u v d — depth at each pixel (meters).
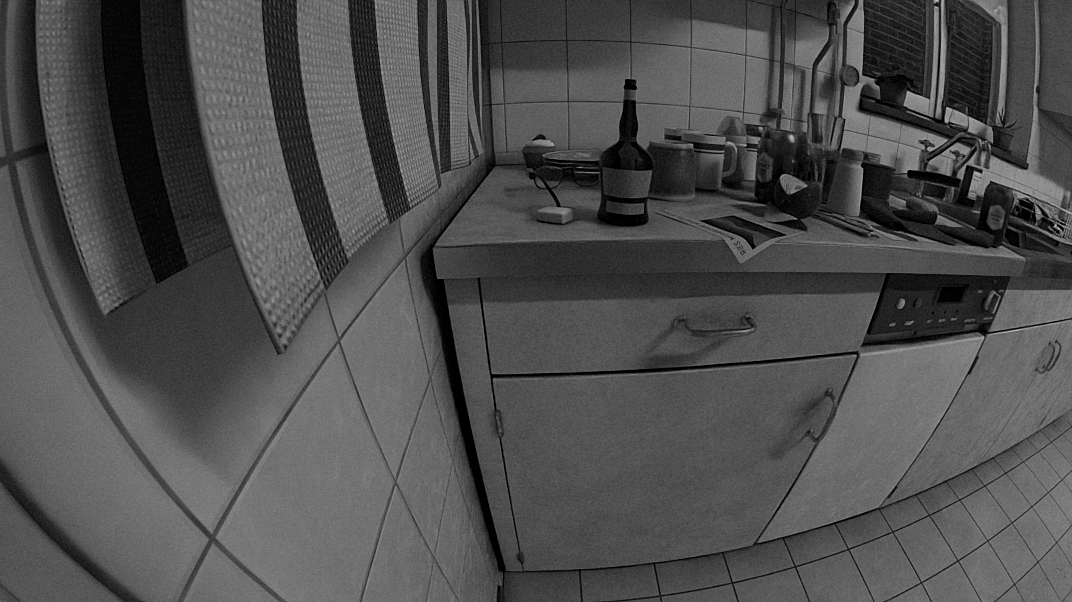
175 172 0.070
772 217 0.466
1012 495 0.709
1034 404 0.682
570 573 0.875
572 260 0.404
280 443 0.163
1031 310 0.482
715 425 0.562
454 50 0.153
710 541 0.758
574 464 0.594
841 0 0.669
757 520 0.728
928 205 0.591
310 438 0.191
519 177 0.737
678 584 0.820
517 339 0.478
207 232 0.084
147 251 0.063
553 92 0.831
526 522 0.679
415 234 0.398
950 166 0.801
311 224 0.058
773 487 0.665
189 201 0.076
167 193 0.068
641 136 0.882
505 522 0.682
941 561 0.649
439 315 0.489
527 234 0.411
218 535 0.107
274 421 0.161
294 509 0.164
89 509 0.054
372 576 0.233
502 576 0.857
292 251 0.051
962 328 0.491
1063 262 0.397
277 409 0.164
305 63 0.055
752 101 0.828
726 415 0.553
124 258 0.055
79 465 0.054
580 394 0.522
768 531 0.762
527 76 0.812
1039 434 0.869
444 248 0.395
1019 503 0.666
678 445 0.580
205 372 0.118
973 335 0.518
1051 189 0.828
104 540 0.055
